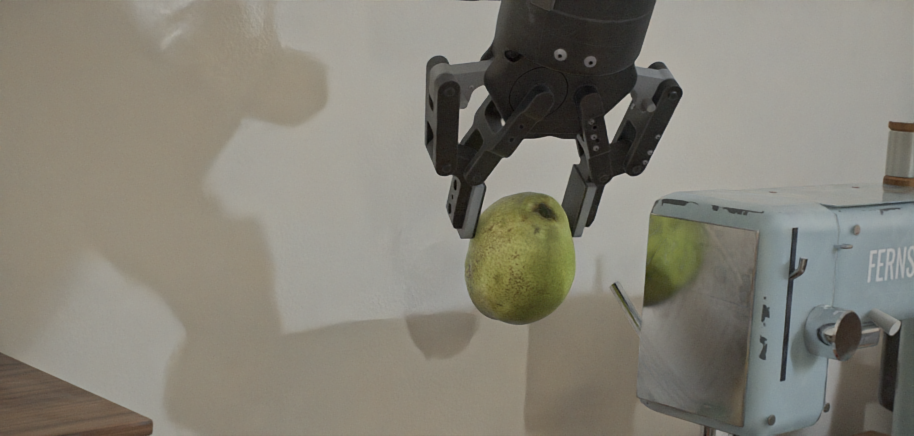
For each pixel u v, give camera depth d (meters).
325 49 0.888
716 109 1.170
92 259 0.796
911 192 0.911
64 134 0.775
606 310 1.107
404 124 0.940
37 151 0.766
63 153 0.776
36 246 0.772
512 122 0.744
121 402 0.820
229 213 0.854
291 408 0.905
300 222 0.891
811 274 0.782
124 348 0.817
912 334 1.027
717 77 1.166
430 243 0.970
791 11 1.224
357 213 0.922
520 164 1.020
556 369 1.075
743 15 1.179
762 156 1.223
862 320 0.836
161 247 0.825
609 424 1.126
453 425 1.007
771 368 0.770
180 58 0.818
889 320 0.825
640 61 1.097
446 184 0.973
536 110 0.740
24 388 0.576
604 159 0.782
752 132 1.208
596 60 0.708
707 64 1.154
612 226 1.099
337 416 0.932
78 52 0.775
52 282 0.781
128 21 0.793
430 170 0.961
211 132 0.838
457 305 0.995
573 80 0.745
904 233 0.849
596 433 1.117
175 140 0.822
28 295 0.773
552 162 1.043
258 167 0.864
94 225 0.794
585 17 0.693
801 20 1.236
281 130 0.873
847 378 1.362
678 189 1.149
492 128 0.761
